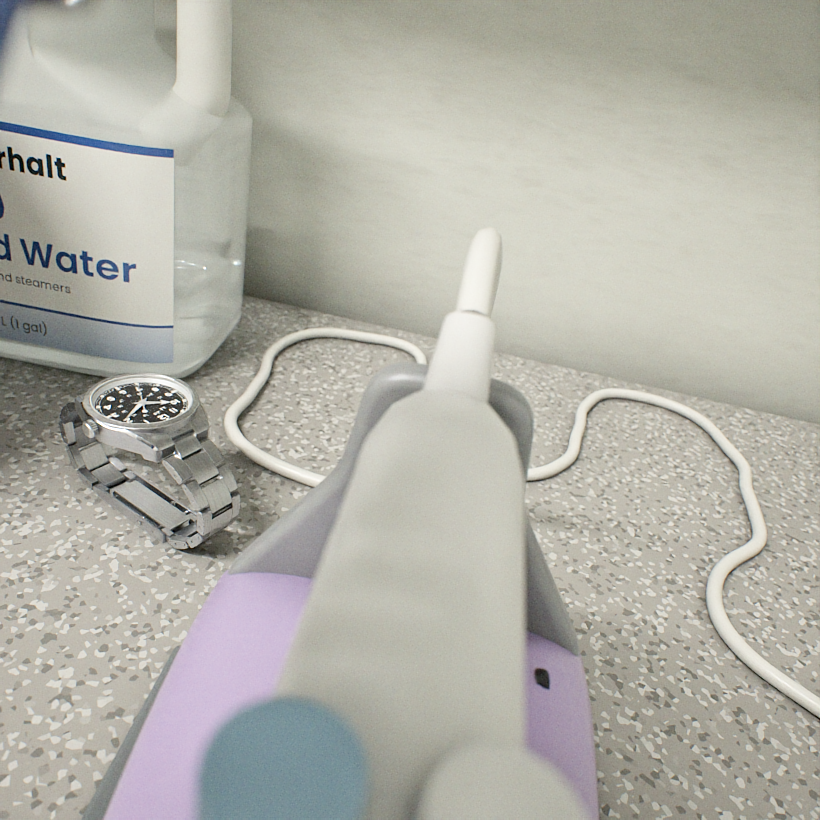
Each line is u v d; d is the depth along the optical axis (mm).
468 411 104
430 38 389
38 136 288
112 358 338
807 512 346
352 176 433
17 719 192
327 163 432
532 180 415
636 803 199
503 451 100
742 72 369
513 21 378
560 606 167
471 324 121
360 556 80
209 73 314
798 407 450
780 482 367
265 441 324
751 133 382
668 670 244
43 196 301
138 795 121
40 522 257
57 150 290
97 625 222
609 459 359
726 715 231
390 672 65
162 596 236
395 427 101
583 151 402
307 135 427
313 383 378
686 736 221
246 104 425
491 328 122
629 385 440
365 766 54
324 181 438
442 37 388
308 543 167
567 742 142
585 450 363
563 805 53
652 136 392
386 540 80
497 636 74
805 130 376
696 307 432
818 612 283
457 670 67
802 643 266
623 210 413
